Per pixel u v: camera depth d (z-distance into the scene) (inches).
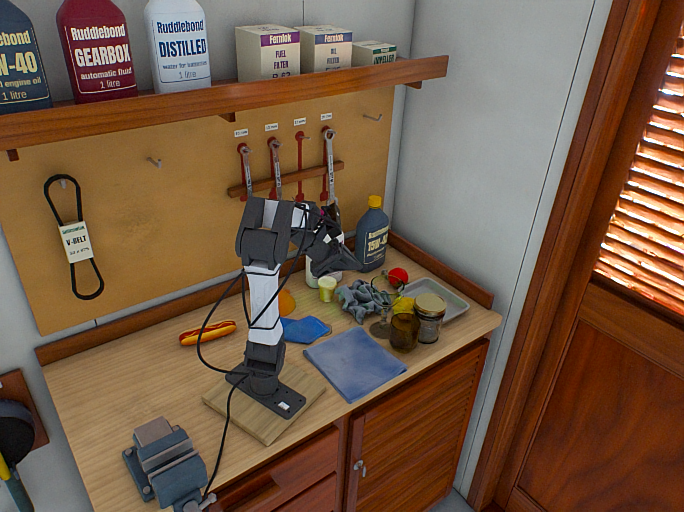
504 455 71.34
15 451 48.49
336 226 47.22
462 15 53.34
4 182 40.67
